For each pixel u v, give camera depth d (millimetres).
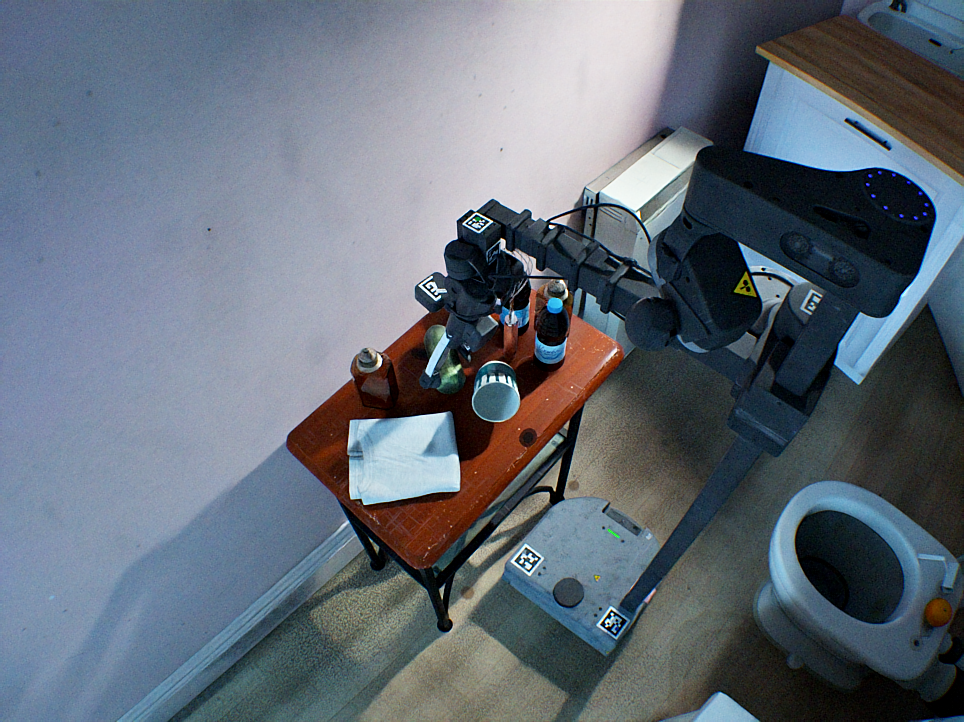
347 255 1011
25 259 591
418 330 1230
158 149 650
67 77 516
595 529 1577
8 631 846
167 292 779
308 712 1464
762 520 1733
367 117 864
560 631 1581
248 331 939
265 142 760
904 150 1368
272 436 1139
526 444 1085
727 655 1518
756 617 1567
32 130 519
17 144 514
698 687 1476
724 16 1496
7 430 681
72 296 667
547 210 1417
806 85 1514
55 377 705
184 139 669
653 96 1470
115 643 1104
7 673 890
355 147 883
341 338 1128
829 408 1938
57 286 643
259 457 1145
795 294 691
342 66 775
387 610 1623
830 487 1352
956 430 1864
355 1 723
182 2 561
